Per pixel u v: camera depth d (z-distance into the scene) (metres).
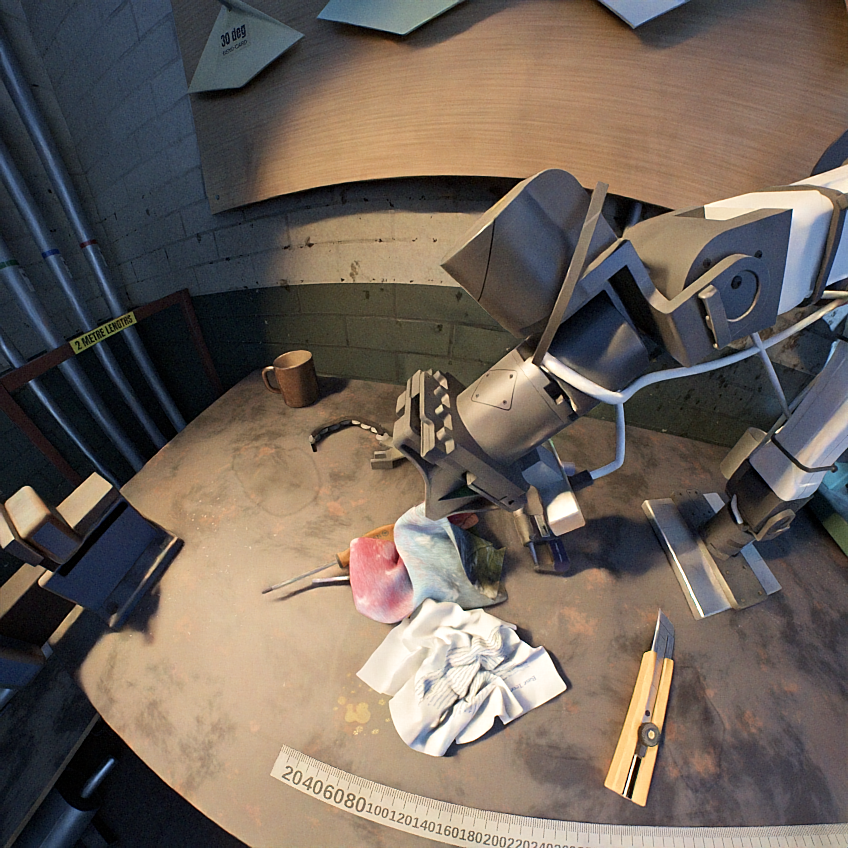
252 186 0.360
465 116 0.246
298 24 0.187
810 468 0.145
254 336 0.660
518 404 0.146
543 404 0.141
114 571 0.240
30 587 0.152
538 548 0.331
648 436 0.492
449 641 0.222
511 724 0.184
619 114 0.193
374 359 0.615
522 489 0.172
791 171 0.148
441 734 0.169
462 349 0.545
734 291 0.076
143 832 0.341
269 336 0.648
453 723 0.173
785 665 0.157
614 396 0.127
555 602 0.276
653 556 0.301
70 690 0.377
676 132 0.181
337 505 0.388
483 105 0.232
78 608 0.221
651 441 0.480
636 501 0.374
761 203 0.067
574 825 0.112
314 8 0.173
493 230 0.092
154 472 0.422
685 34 0.116
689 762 0.126
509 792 0.139
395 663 0.234
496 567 0.308
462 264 0.108
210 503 0.380
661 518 0.329
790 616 0.193
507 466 0.176
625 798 0.119
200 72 0.219
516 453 0.163
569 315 0.118
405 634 0.231
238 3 0.159
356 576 0.264
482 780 0.149
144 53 0.236
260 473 0.431
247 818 0.116
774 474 0.180
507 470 0.172
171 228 0.499
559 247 0.095
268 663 0.225
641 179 0.232
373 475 0.431
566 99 0.201
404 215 0.409
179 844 0.344
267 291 0.567
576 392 0.133
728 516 0.248
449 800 0.138
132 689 0.174
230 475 0.425
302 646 0.243
